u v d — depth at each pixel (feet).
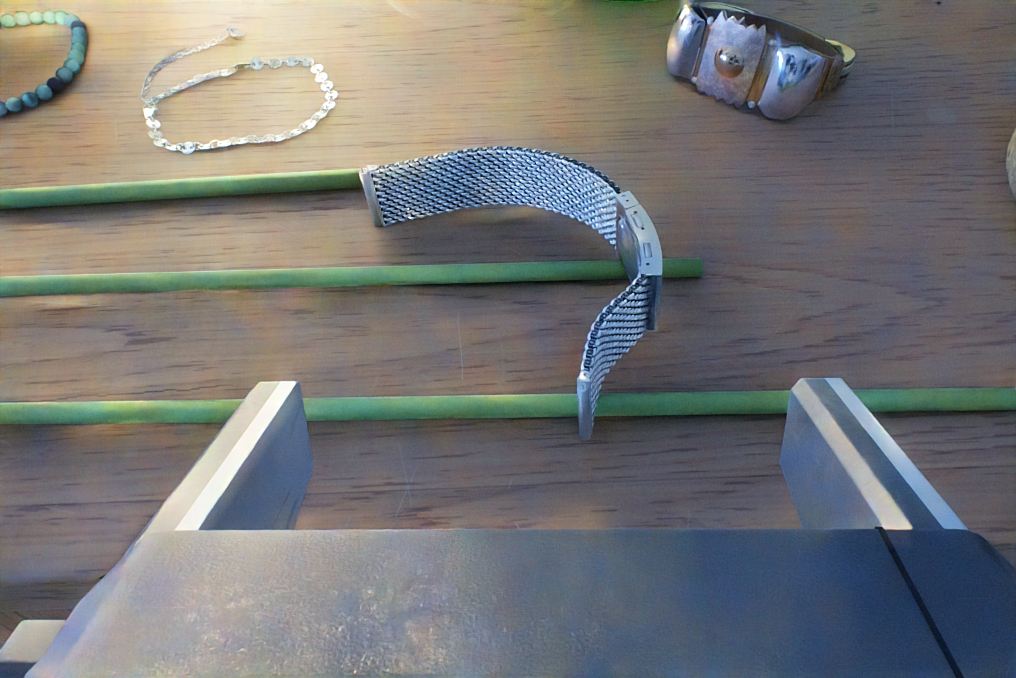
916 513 0.356
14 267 0.859
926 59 1.057
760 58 0.950
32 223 0.899
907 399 0.717
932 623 0.251
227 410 0.710
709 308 0.809
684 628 0.252
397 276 0.812
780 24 1.081
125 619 0.260
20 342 0.798
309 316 0.812
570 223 0.885
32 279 0.807
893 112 0.992
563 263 0.819
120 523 0.680
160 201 0.917
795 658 0.241
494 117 0.998
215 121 1.002
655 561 0.278
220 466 0.404
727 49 0.961
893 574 0.270
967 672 0.236
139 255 0.866
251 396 0.479
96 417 0.712
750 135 0.970
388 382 0.762
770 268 0.840
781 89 0.947
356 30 1.119
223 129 0.993
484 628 0.254
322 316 0.811
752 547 0.283
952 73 1.037
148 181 0.908
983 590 0.263
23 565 0.659
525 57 1.074
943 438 0.716
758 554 0.280
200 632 0.255
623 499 0.685
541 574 0.273
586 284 0.831
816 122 0.982
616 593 0.265
